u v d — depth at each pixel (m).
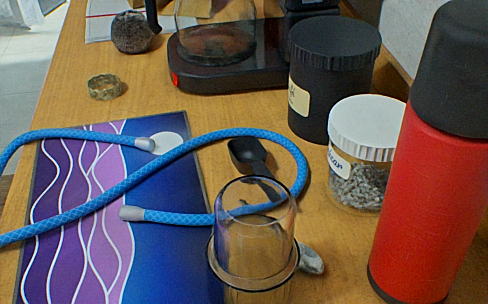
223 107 0.686
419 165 0.333
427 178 0.333
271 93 0.712
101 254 0.482
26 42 2.853
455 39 0.276
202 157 0.601
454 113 0.297
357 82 0.559
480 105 0.287
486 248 0.483
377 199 0.519
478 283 0.452
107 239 0.497
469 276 0.458
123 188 0.543
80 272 0.465
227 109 0.682
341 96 0.565
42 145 0.620
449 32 0.279
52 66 0.786
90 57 0.808
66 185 0.561
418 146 0.327
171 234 0.500
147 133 0.636
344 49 0.539
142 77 0.754
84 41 0.854
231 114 0.672
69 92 0.723
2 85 2.478
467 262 0.470
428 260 0.379
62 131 0.620
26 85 2.474
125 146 0.616
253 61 0.711
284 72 0.699
